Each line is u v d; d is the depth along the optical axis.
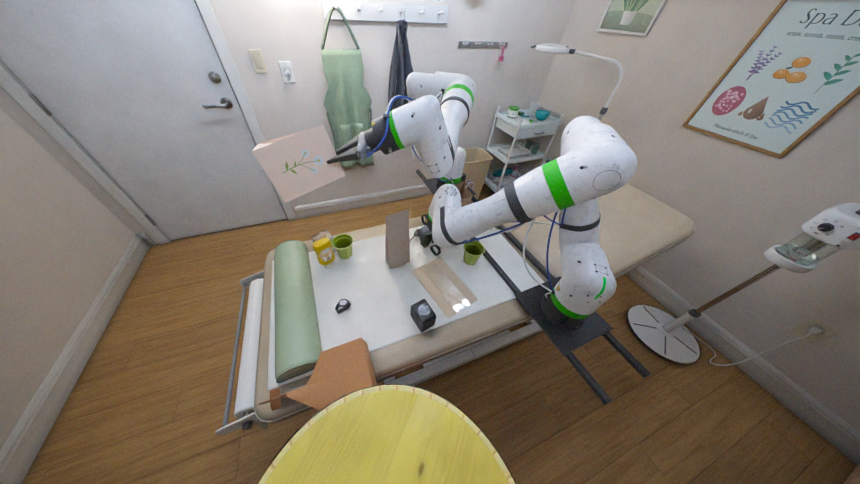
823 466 1.162
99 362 1.344
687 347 1.519
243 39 1.385
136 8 1.186
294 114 1.720
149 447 1.105
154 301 1.620
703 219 1.491
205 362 1.368
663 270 1.737
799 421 1.290
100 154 1.494
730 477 1.119
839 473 1.146
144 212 1.797
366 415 0.497
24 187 1.258
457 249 1.150
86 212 1.541
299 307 0.828
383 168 2.268
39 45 1.157
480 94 2.124
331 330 0.843
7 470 0.981
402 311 0.907
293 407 0.687
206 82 1.450
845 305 1.118
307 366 0.721
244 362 0.853
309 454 0.451
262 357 0.773
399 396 0.524
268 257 1.067
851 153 1.030
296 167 0.700
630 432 1.224
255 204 2.058
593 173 0.508
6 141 1.229
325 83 1.664
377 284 0.988
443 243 0.782
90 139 1.434
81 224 1.494
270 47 1.447
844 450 1.195
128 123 1.446
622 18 1.641
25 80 1.209
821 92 1.059
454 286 0.996
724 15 1.256
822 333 1.187
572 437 1.199
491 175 2.610
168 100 1.442
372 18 1.512
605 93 1.837
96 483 1.019
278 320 0.799
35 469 1.040
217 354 1.401
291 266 0.947
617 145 0.495
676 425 1.253
